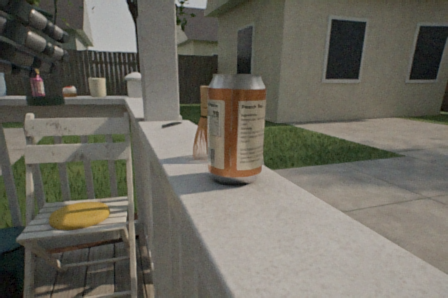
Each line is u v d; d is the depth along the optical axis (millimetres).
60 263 1537
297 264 197
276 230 239
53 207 1383
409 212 2405
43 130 1326
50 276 1589
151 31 749
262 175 373
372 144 4848
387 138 5345
